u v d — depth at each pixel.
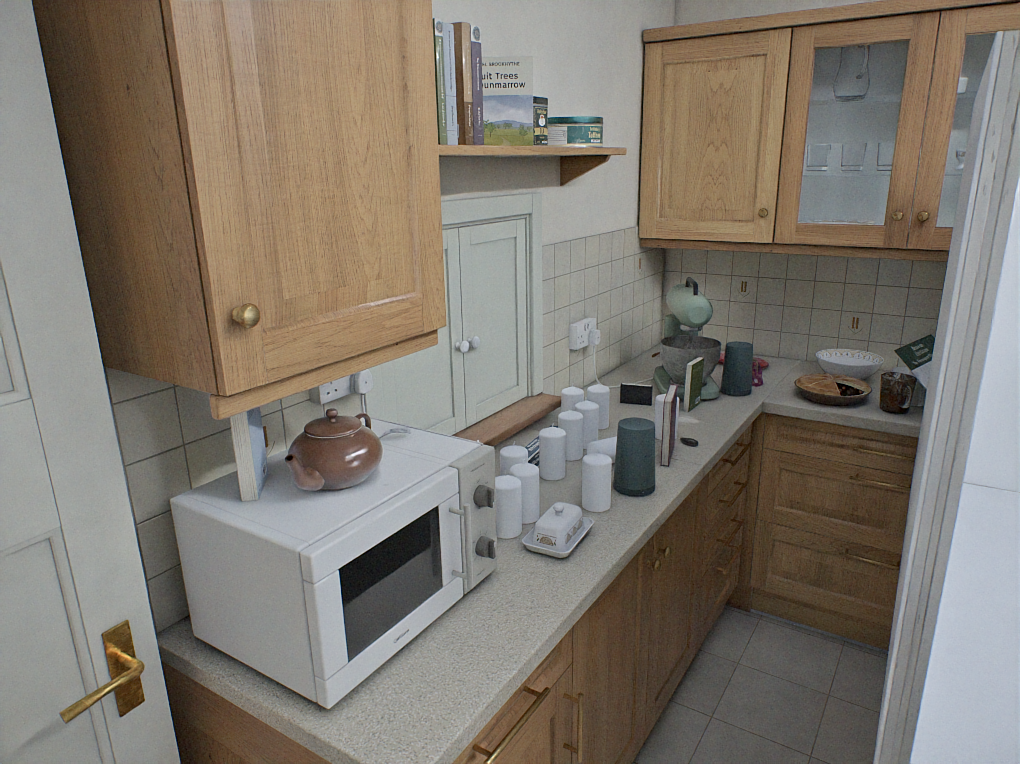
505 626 1.296
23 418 0.934
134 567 1.100
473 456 1.336
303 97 1.013
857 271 2.749
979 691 1.273
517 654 1.222
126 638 1.100
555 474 1.880
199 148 0.890
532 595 1.387
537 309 2.264
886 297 2.718
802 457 2.477
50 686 1.026
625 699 1.805
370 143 1.136
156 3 0.844
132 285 1.031
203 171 0.899
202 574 1.189
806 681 2.430
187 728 1.320
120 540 1.074
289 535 1.060
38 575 0.990
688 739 2.197
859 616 2.513
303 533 1.064
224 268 0.945
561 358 2.469
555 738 1.460
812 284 2.850
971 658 1.357
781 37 2.407
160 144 0.910
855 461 2.383
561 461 1.877
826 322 2.859
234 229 0.949
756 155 2.554
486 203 1.946
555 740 1.462
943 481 0.932
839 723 2.247
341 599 1.073
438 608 1.297
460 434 2.016
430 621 1.281
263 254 1.001
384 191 1.178
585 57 2.319
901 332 2.720
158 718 1.175
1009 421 1.983
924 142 2.264
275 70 0.968
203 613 1.222
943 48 2.176
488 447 1.377
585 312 2.574
